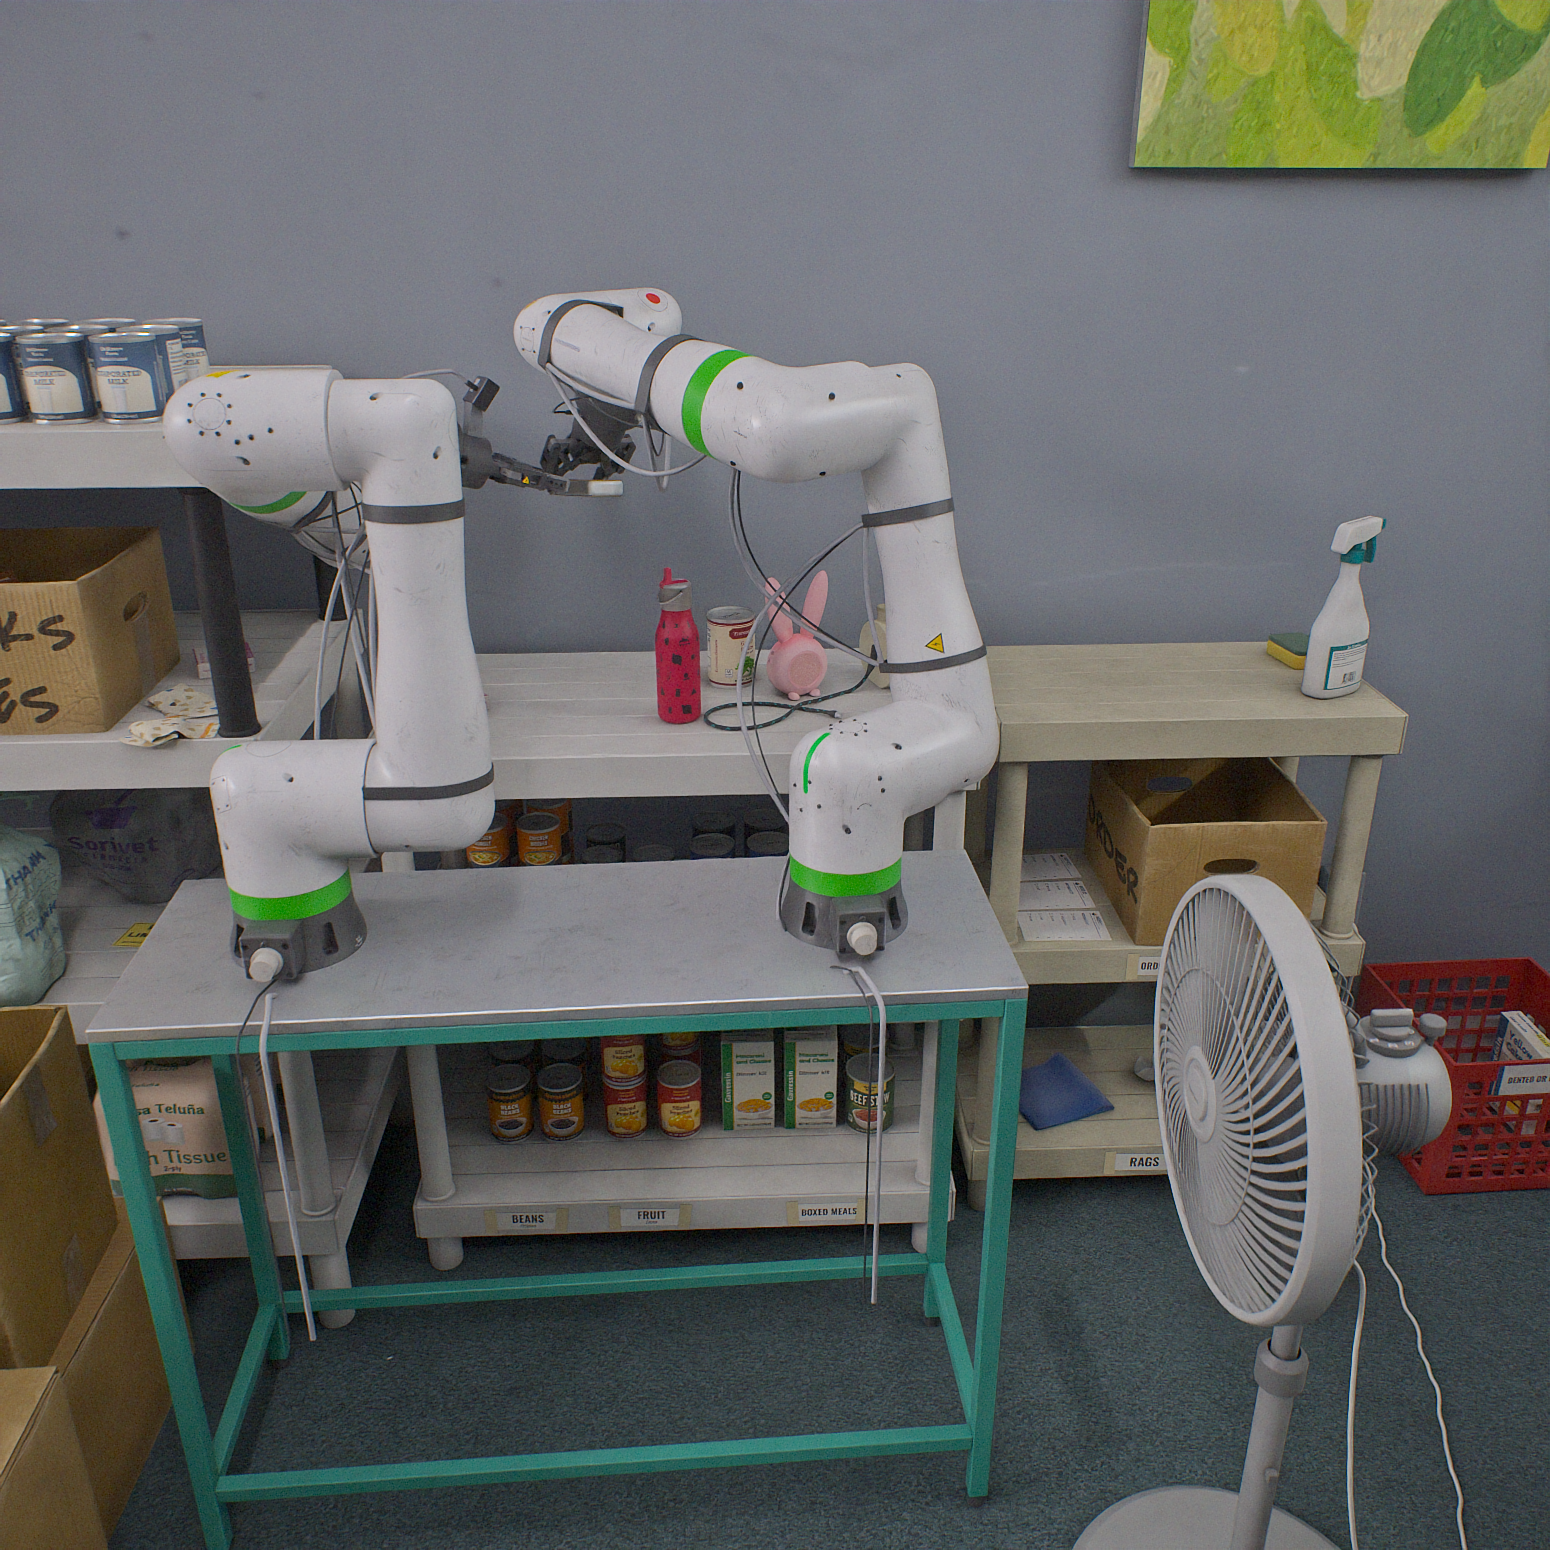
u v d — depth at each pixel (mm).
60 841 2184
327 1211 2119
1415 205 2163
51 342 1654
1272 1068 1248
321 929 1619
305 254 2124
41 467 1648
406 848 1580
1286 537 2365
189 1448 1746
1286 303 2213
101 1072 1521
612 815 2518
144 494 2257
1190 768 2477
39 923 1947
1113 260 2177
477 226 2119
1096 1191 2491
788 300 2180
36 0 1977
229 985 1582
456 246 2129
